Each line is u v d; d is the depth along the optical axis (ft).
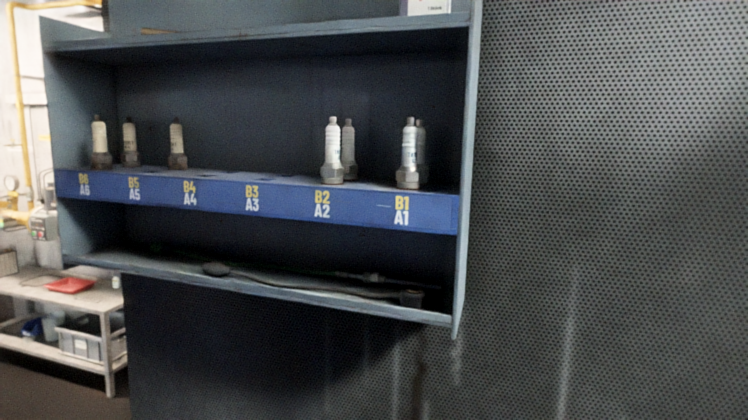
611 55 1.248
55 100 1.622
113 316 8.478
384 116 1.487
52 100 1.611
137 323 2.063
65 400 7.230
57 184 1.640
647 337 1.325
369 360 1.665
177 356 2.006
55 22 1.602
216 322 1.896
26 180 7.741
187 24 1.702
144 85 1.819
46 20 1.570
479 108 1.393
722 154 1.194
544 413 1.466
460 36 1.173
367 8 1.452
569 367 1.416
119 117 1.891
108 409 7.023
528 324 1.441
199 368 1.970
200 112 1.743
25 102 8.448
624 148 1.272
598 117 1.283
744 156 1.178
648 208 1.273
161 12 1.736
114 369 7.354
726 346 1.258
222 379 1.933
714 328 1.261
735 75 1.159
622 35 1.232
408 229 1.193
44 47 1.558
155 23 1.753
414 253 1.523
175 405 2.057
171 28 1.731
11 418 6.753
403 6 1.200
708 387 1.289
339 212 1.255
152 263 1.674
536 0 1.293
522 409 1.490
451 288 1.473
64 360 7.584
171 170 1.661
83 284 8.215
